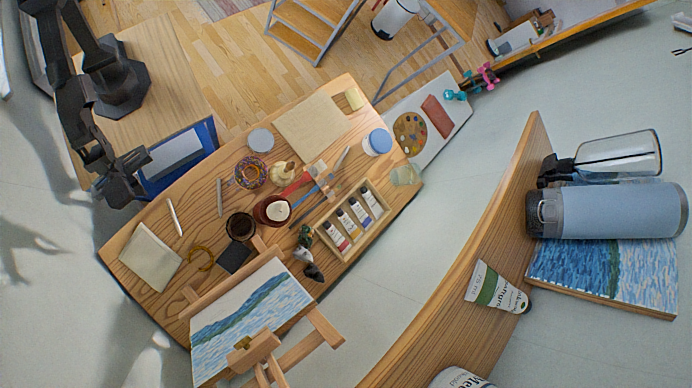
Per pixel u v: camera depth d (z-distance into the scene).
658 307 0.124
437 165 1.118
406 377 0.185
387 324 0.488
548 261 0.284
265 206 0.481
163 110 0.546
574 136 0.532
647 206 0.160
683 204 0.120
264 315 0.422
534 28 2.538
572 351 0.197
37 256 0.234
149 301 0.505
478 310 0.238
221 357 0.351
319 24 1.367
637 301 0.151
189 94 0.583
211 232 0.613
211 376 0.315
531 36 2.666
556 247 0.292
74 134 0.227
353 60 1.772
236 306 0.477
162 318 0.516
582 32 1.208
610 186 0.211
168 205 0.551
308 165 0.740
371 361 0.419
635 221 0.172
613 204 0.196
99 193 0.310
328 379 0.433
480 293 0.225
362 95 0.885
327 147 0.800
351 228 0.792
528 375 0.217
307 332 0.635
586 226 0.223
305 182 0.756
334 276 0.775
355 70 1.772
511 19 4.098
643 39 0.514
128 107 0.488
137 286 0.494
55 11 0.133
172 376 0.403
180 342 0.529
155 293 0.517
